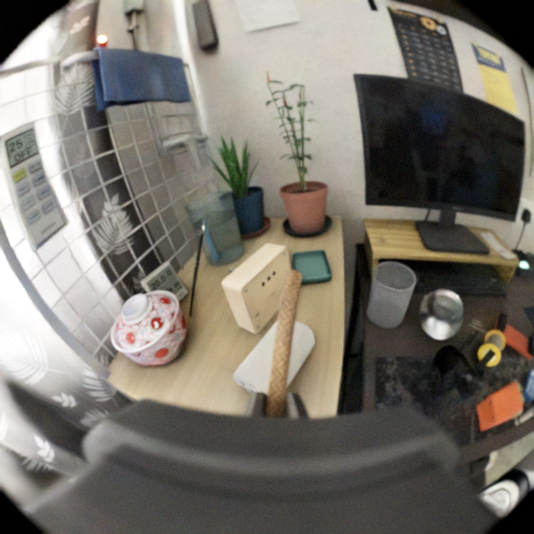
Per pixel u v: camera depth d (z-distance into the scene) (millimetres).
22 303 165
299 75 369
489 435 125
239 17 254
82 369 266
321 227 490
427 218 509
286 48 318
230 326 314
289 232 495
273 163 554
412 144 308
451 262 428
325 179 545
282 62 350
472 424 159
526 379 138
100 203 334
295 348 207
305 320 297
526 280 298
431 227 436
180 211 672
